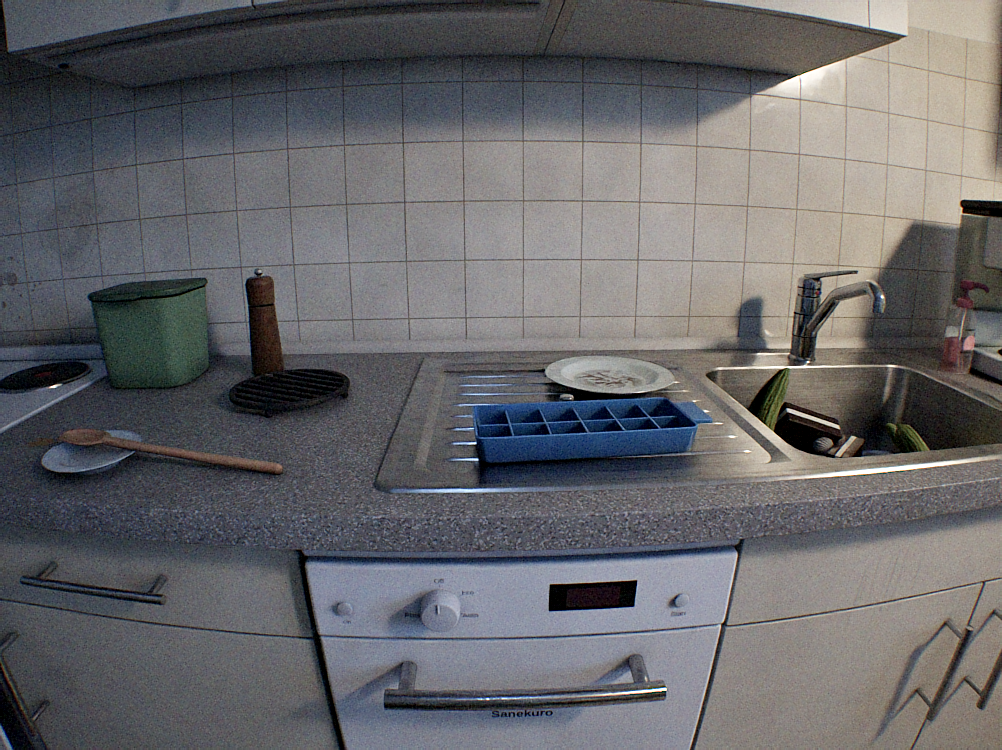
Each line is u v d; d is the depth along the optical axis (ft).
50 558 1.822
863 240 3.437
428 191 3.315
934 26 3.061
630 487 1.801
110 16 2.003
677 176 3.319
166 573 1.835
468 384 2.905
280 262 3.401
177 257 3.368
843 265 3.481
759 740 2.148
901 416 3.122
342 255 3.401
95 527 1.644
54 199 3.223
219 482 1.822
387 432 2.274
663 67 3.142
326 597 1.810
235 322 3.492
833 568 1.896
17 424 2.290
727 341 3.572
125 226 3.299
